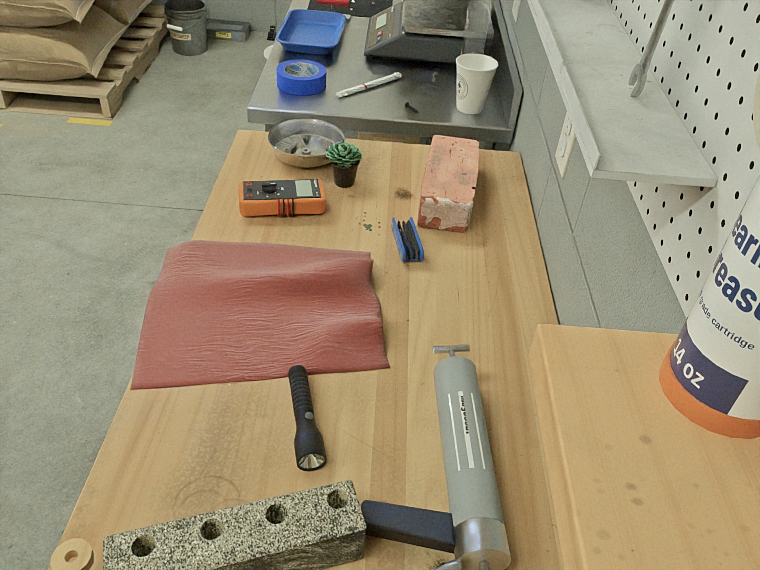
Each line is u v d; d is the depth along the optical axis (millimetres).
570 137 1039
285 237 1143
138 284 2364
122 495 762
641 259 735
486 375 935
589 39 745
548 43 719
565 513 274
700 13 587
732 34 529
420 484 797
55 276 2367
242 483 783
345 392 895
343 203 1232
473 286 1078
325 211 1209
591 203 924
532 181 1296
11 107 3228
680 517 265
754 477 282
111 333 2178
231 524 674
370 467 810
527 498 793
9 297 2273
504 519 770
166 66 3722
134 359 2101
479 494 728
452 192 1172
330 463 811
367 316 997
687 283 569
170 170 2932
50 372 2041
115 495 761
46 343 2128
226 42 4031
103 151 3011
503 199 1277
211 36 4045
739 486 278
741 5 520
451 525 721
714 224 532
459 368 865
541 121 1262
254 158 1330
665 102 633
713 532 262
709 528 263
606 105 620
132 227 2608
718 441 295
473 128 1500
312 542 668
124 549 648
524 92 1442
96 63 3196
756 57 492
